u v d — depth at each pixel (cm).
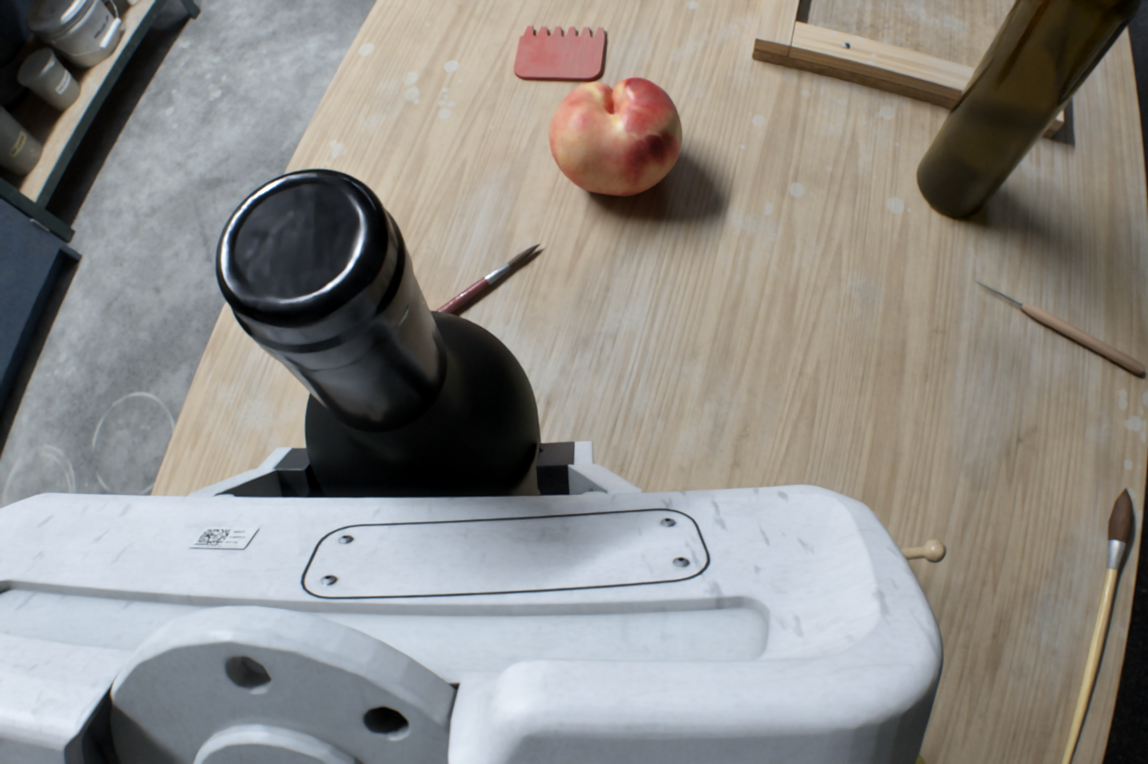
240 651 8.1
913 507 44.5
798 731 7.4
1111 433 44.5
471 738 8.0
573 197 53.1
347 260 9.6
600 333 49.8
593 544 12.4
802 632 9.6
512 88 56.6
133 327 151.4
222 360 51.7
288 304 9.3
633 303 50.2
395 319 10.7
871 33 54.5
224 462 49.3
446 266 52.3
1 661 8.9
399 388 12.6
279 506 13.9
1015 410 45.7
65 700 8.3
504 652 10.1
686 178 52.8
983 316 47.9
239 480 16.9
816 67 54.2
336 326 9.7
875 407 46.7
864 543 11.2
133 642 10.0
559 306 50.6
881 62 51.9
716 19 57.3
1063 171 50.8
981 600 42.3
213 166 162.6
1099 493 43.4
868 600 9.6
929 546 33.6
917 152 52.1
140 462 141.5
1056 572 42.3
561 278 51.2
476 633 10.5
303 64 169.5
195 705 8.5
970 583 42.7
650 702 7.5
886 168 51.9
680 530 12.7
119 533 12.8
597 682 7.7
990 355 47.0
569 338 49.9
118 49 159.0
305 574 11.6
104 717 8.8
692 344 49.0
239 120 166.1
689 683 7.7
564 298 50.8
